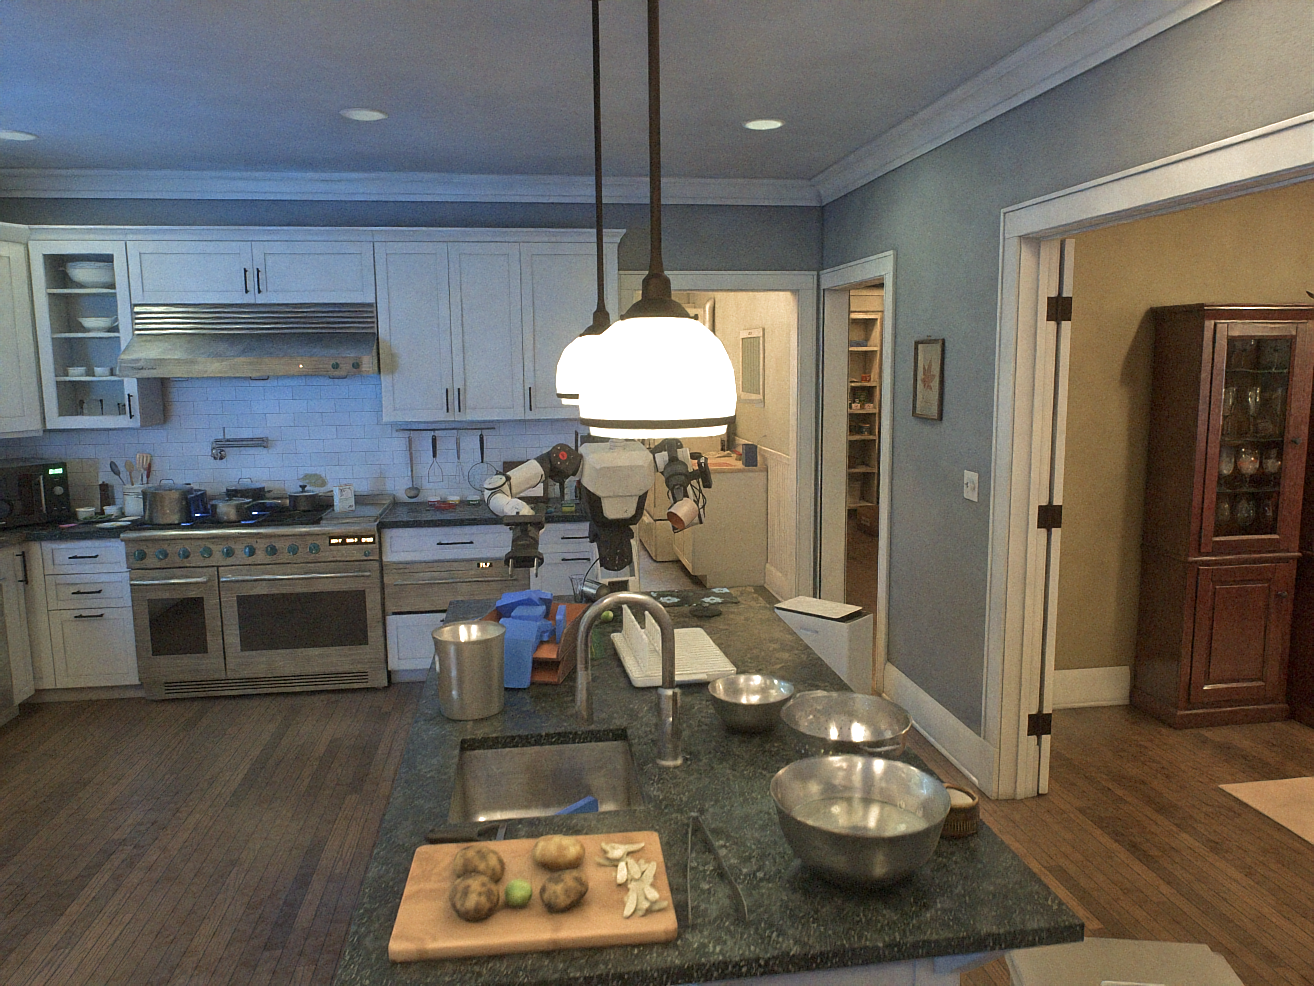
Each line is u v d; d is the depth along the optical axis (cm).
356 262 492.9
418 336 502.6
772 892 143.6
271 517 501.3
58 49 303.3
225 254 483.2
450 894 135.0
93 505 520.0
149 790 382.6
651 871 144.5
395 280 497.0
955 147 385.9
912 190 429.6
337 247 489.8
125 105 370.7
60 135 417.4
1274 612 432.7
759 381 717.1
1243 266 445.0
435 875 145.7
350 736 436.3
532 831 163.1
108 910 298.4
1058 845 332.2
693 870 150.1
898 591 460.9
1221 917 288.2
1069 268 340.9
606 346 152.0
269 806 368.1
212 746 426.2
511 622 242.3
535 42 303.7
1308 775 384.1
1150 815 352.9
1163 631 441.6
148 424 497.4
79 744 429.6
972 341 376.8
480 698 213.6
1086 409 443.4
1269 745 414.1
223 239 482.0
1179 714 432.3
